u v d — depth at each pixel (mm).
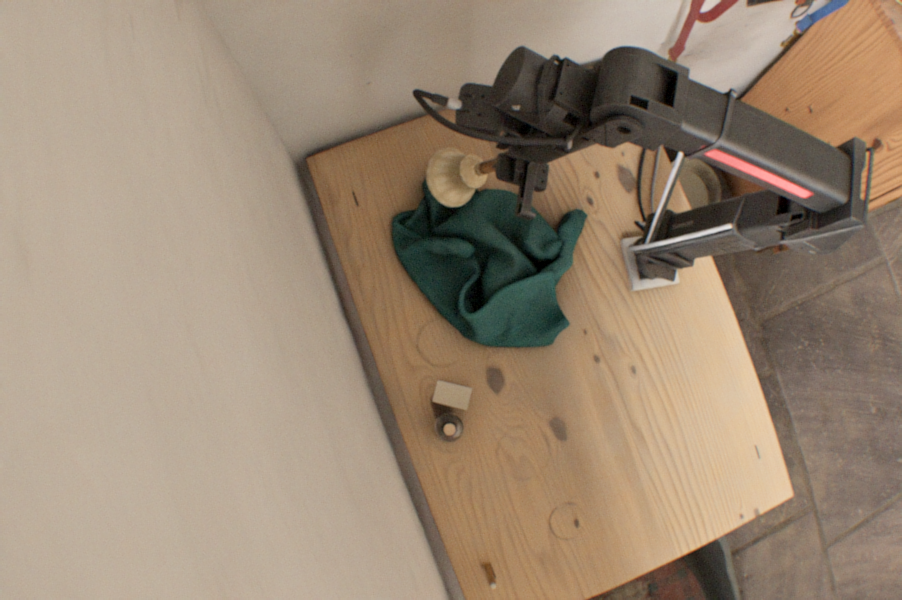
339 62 737
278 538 254
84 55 205
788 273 1568
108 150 210
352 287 908
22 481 104
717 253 709
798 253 1577
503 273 855
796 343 1537
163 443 181
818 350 1535
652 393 887
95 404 147
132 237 212
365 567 400
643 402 885
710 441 876
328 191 930
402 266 913
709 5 889
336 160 938
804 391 1517
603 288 911
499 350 896
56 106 172
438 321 901
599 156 944
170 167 288
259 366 337
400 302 905
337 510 390
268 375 350
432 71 847
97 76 215
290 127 854
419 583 618
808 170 465
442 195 804
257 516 240
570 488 865
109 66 232
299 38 655
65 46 188
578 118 527
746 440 877
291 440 346
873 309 1554
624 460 872
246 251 406
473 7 717
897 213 1604
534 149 601
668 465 871
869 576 1430
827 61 1024
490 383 888
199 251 296
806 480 1481
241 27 593
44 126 160
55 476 117
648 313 906
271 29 618
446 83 898
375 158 939
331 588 299
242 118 574
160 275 230
